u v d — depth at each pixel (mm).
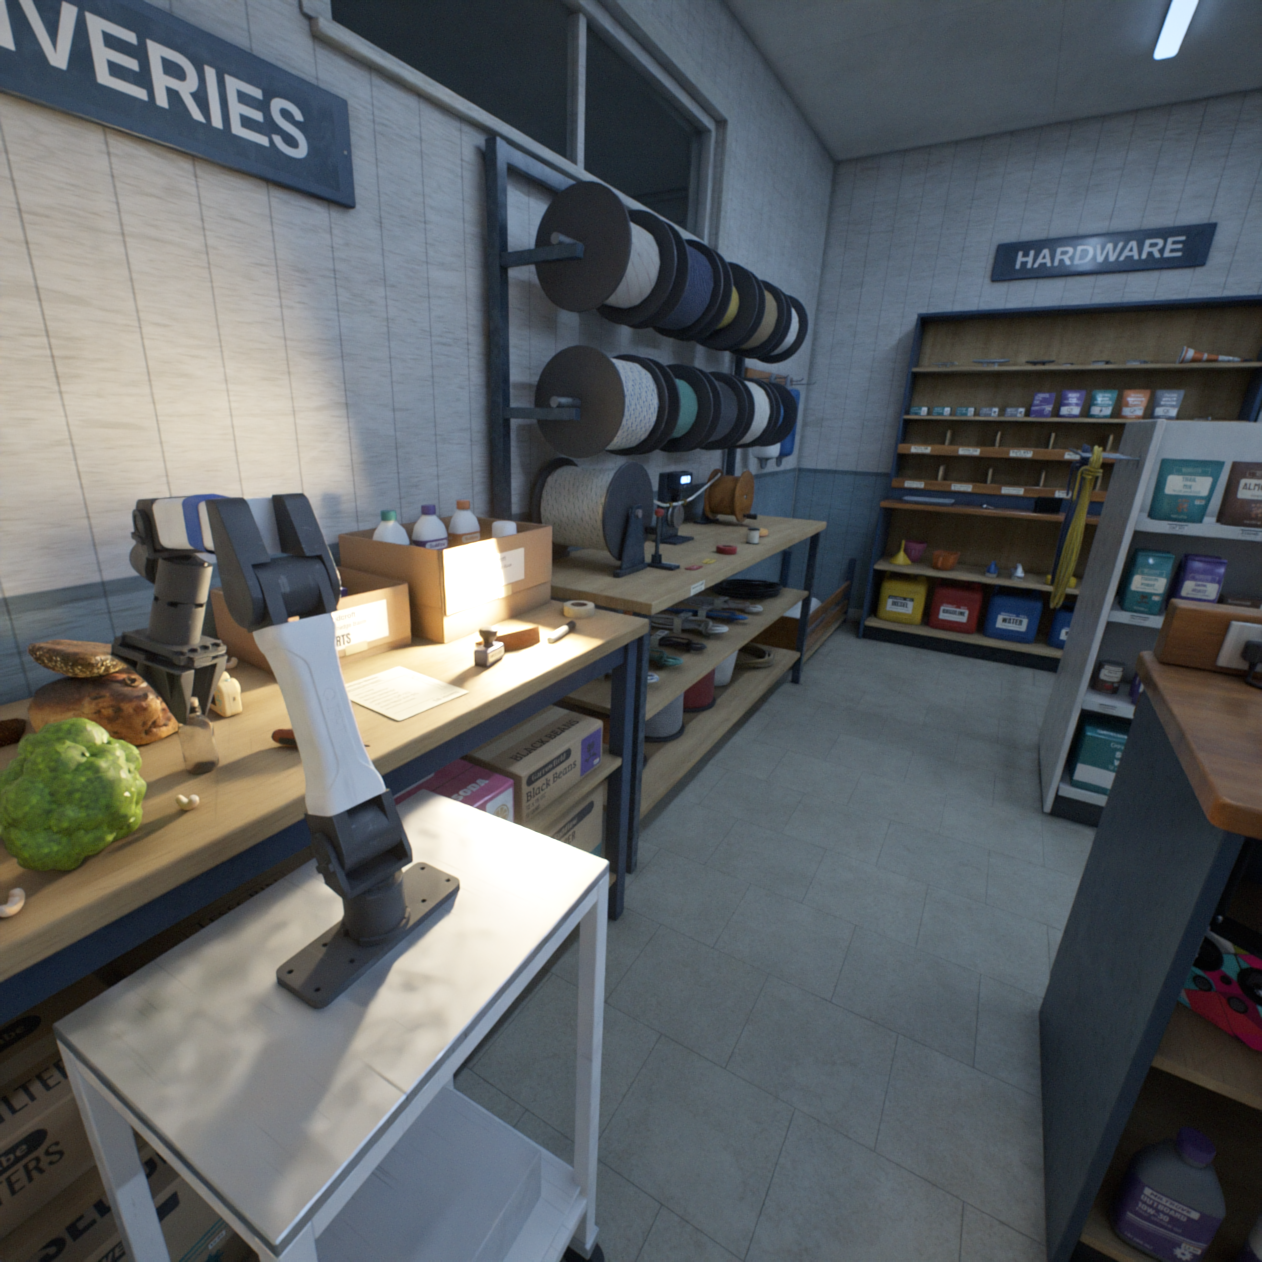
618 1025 1495
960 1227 1133
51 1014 782
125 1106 526
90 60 958
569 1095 1338
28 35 898
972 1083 1384
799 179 3548
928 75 2995
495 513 1905
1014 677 3665
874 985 1620
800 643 3420
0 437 970
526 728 1515
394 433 1580
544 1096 1334
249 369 1259
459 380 1726
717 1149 1245
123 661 798
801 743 2842
